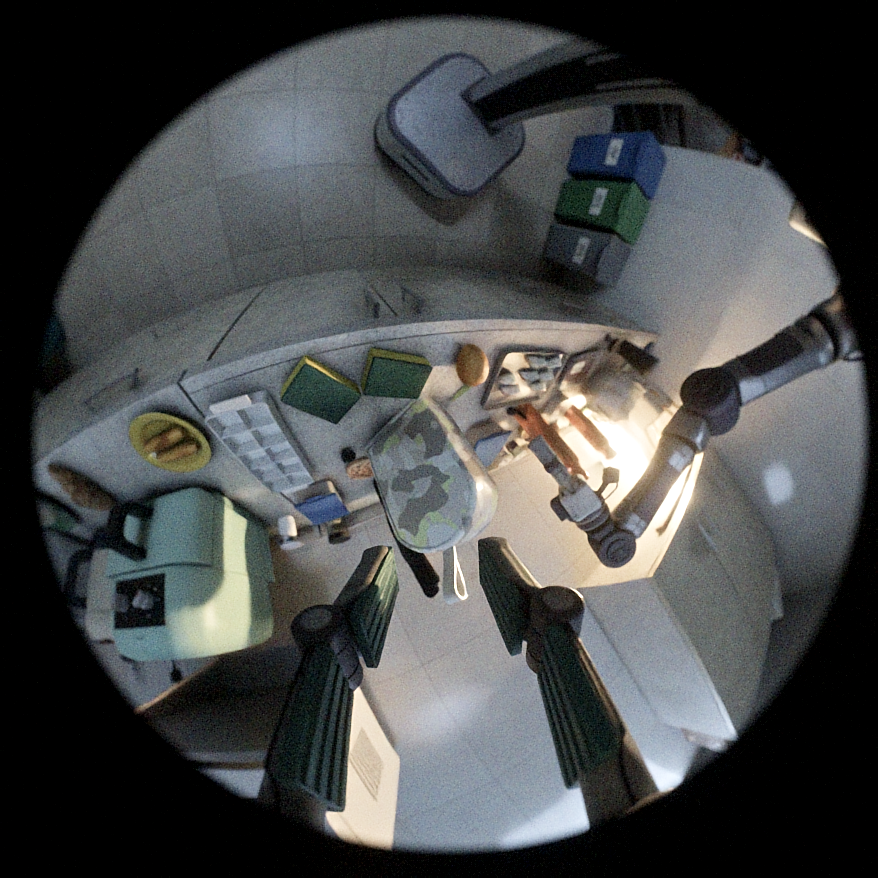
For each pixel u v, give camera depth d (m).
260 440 0.278
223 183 0.245
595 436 0.715
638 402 0.854
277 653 0.337
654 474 0.258
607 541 0.262
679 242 0.535
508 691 0.364
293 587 0.473
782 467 0.364
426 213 0.683
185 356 0.231
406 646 0.433
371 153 0.408
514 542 0.670
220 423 0.226
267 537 0.442
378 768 0.135
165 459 0.176
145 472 0.177
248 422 0.247
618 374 0.670
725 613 0.229
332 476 0.466
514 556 0.072
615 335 0.592
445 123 0.289
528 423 0.599
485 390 0.498
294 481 0.388
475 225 0.799
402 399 0.396
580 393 0.819
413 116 0.252
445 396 0.448
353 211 0.565
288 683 0.290
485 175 0.464
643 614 0.339
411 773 0.178
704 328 0.616
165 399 0.155
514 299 0.575
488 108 0.241
